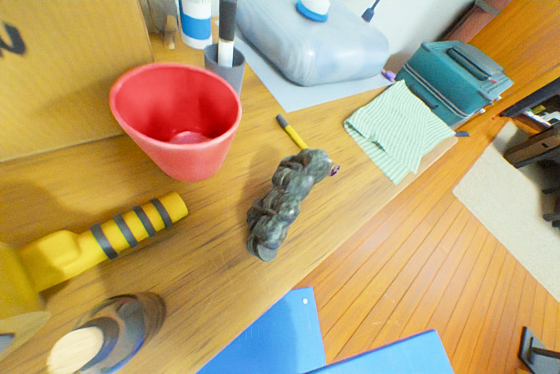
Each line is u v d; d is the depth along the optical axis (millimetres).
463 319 1067
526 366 1038
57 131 195
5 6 121
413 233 1262
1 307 93
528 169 2259
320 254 242
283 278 215
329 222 268
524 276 1376
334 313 887
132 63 185
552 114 2911
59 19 137
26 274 117
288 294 856
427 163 411
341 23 402
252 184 261
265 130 317
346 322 883
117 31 160
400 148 405
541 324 1212
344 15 433
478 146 2172
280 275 216
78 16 141
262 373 704
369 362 292
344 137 370
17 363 136
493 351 1028
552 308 1306
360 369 284
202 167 198
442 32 1325
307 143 332
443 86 840
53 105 176
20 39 135
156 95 203
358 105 442
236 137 292
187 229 211
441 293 1106
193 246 204
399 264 1117
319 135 351
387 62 1226
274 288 208
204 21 339
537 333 1170
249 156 282
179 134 256
